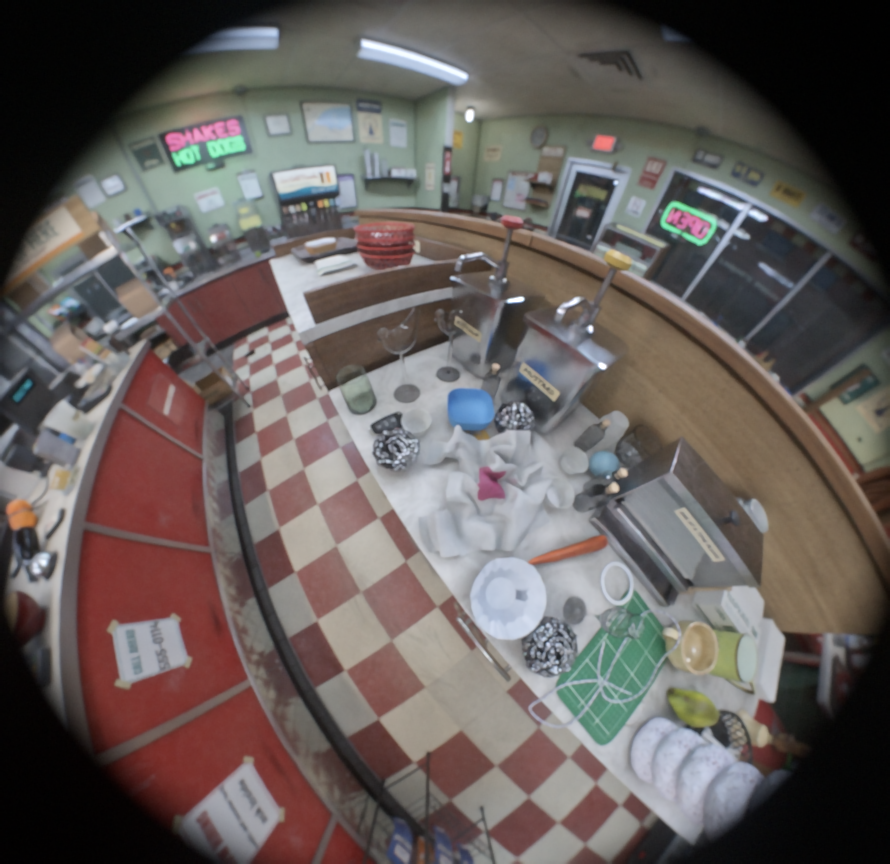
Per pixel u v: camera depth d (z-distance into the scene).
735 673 0.127
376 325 0.448
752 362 0.170
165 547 0.473
